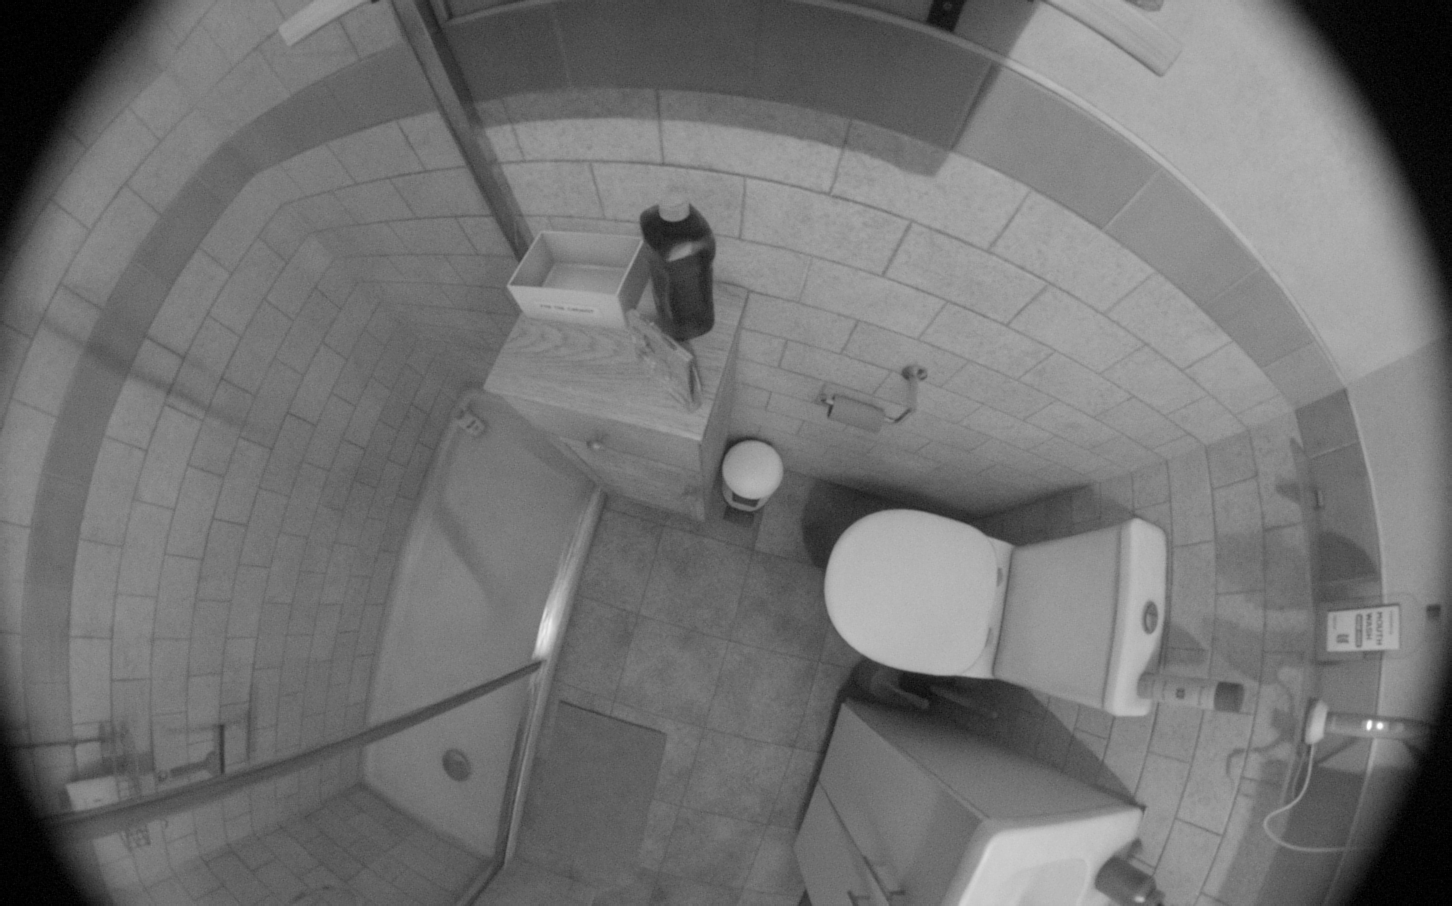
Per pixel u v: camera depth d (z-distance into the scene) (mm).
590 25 210
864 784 747
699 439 482
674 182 396
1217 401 328
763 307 591
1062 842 322
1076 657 542
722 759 1099
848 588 791
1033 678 638
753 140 320
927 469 988
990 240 337
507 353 511
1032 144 215
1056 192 245
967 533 823
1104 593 522
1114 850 304
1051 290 356
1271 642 220
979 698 936
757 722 1130
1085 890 290
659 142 342
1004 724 793
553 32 215
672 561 1252
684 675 1165
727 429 1041
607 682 1154
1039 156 222
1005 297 401
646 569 1244
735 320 525
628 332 518
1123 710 408
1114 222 235
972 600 782
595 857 984
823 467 1209
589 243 494
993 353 506
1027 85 168
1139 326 323
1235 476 345
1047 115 183
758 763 1096
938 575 796
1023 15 119
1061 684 555
